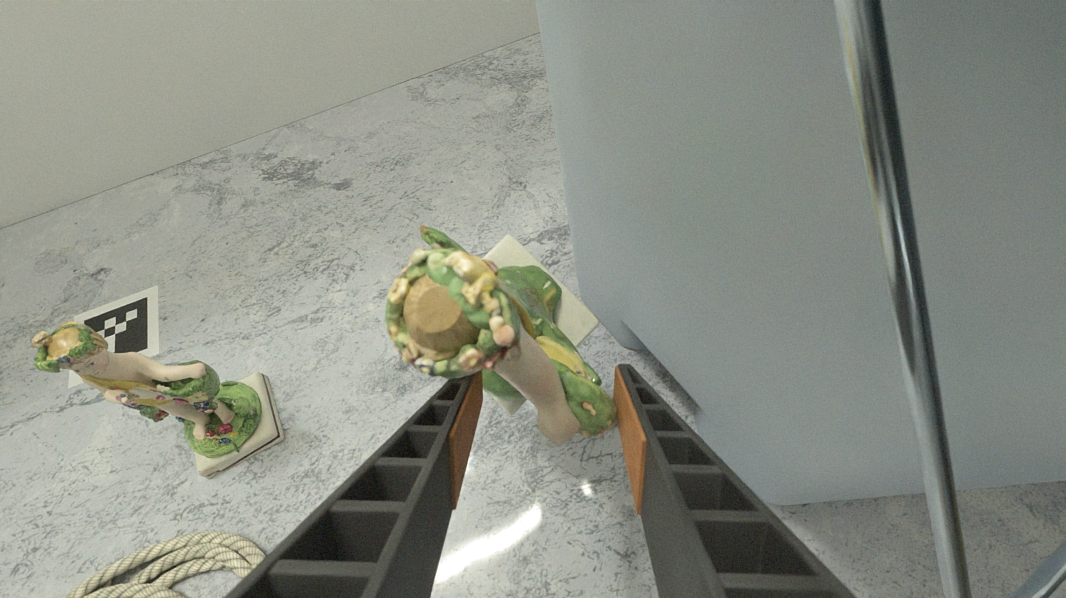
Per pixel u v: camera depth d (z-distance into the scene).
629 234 0.225
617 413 0.150
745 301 0.174
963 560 0.096
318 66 0.469
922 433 0.084
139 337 0.391
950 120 0.085
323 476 0.324
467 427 0.131
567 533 0.293
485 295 0.087
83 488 0.335
